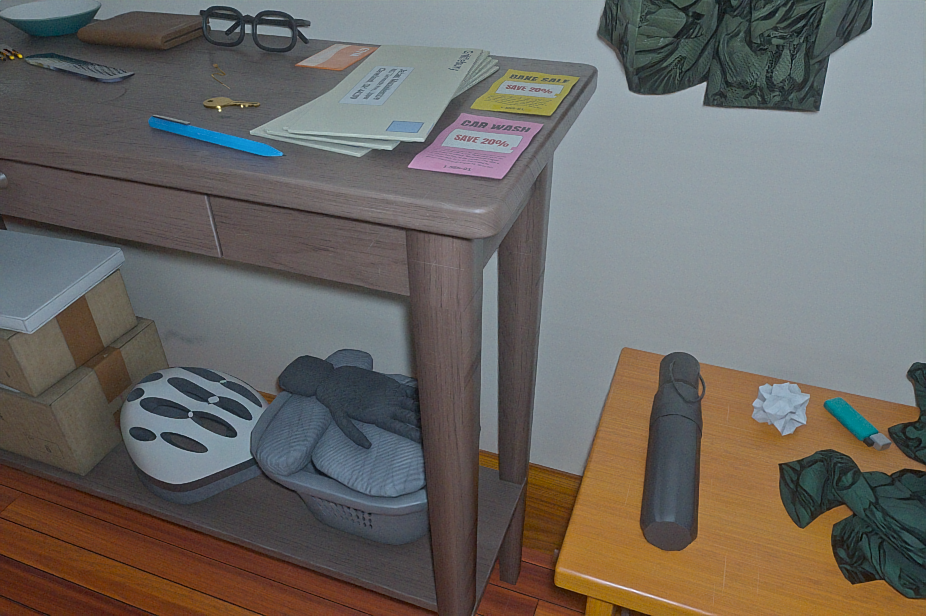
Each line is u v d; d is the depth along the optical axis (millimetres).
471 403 623
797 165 712
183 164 516
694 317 849
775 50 571
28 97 639
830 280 765
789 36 557
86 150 543
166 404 969
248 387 1001
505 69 694
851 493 634
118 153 534
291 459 801
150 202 605
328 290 1039
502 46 751
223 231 596
